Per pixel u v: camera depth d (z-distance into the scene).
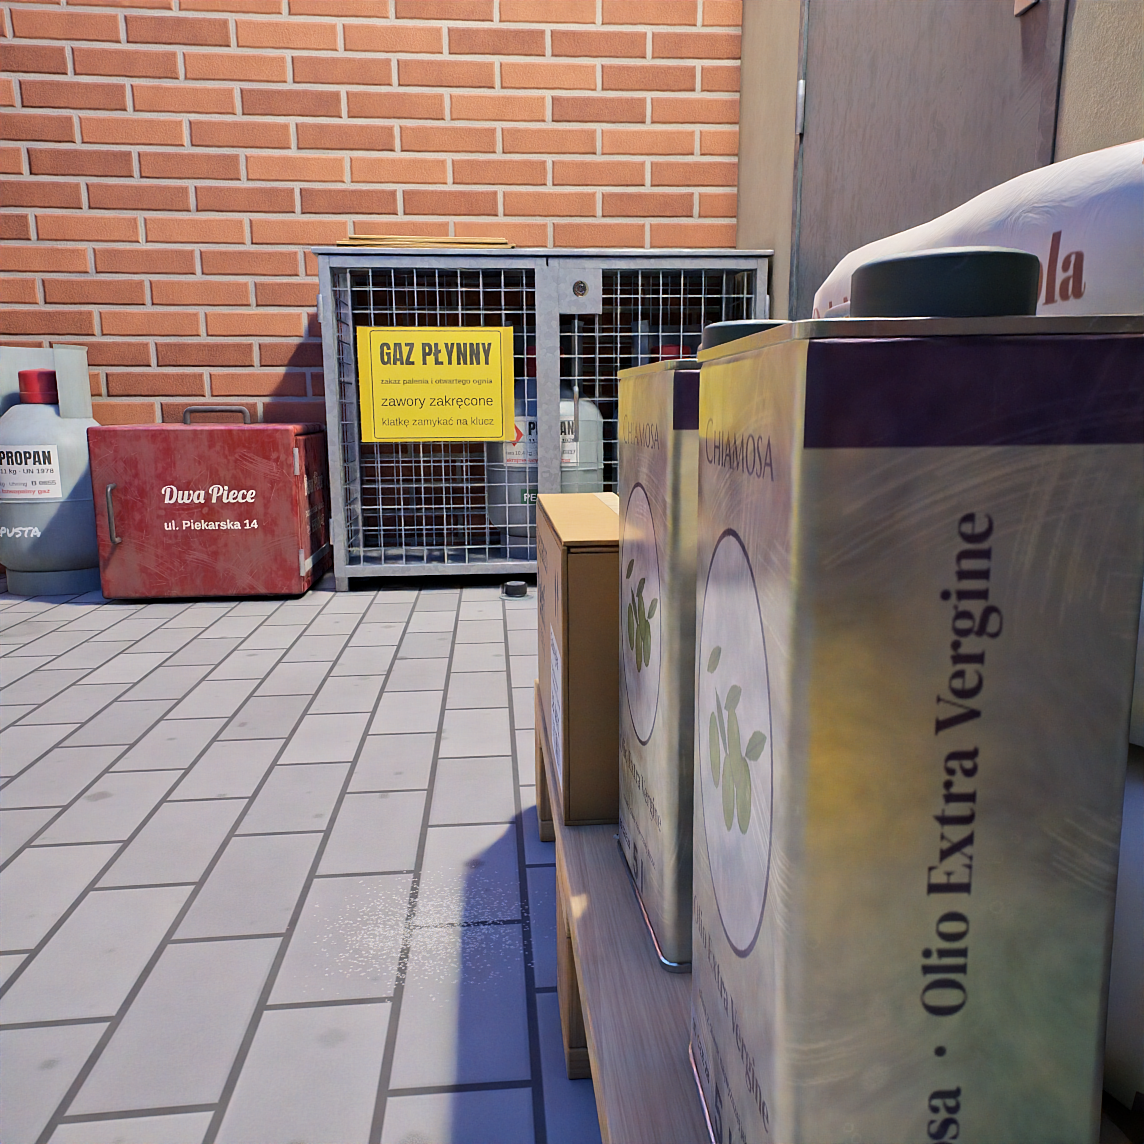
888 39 1.626
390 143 2.496
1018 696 0.268
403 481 2.642
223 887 0.902
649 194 2.569
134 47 2.414
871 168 1.700
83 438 2.304
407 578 2.508
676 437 0.464
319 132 2.479
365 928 0.827
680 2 2.498
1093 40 1.086
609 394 2.648
